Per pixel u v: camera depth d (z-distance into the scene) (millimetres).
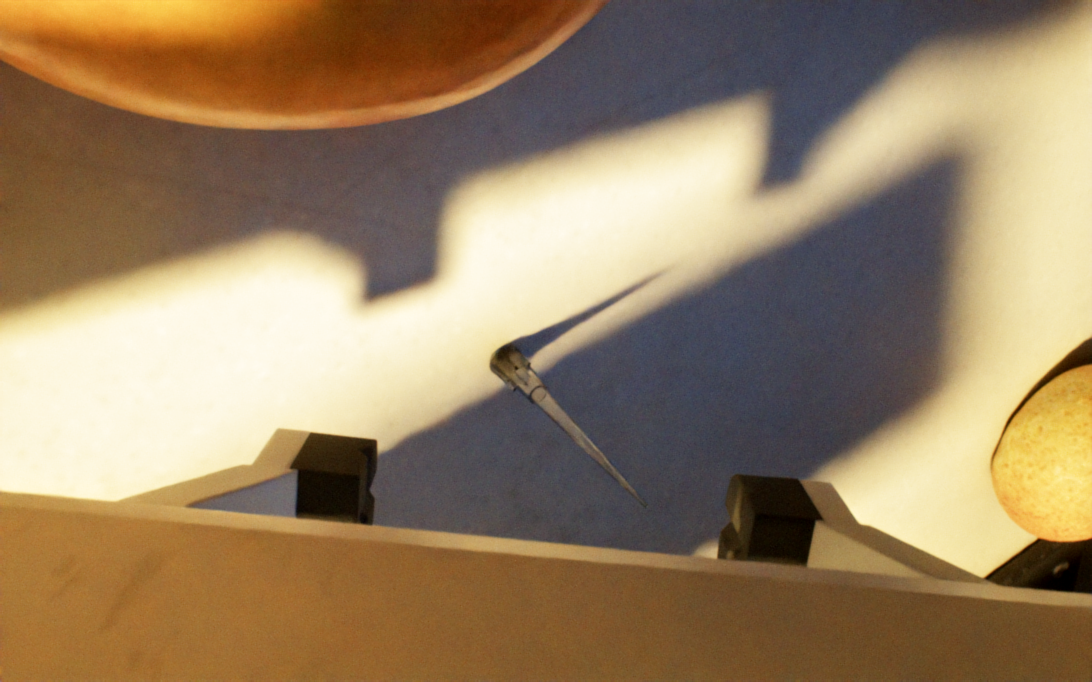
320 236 179
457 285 199
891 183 250
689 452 261
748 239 234
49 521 97
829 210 244
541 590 95
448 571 96
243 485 129
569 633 88
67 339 164
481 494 230
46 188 152
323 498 138
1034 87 261
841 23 217
